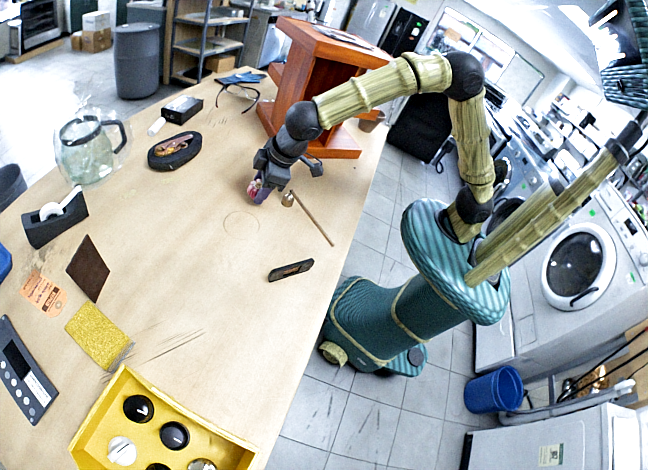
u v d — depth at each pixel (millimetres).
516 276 1510
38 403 196
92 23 2168
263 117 820
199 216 542
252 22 2546
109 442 231
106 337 307
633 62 154
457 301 614
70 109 1700
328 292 538
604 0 853
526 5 2427
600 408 532
